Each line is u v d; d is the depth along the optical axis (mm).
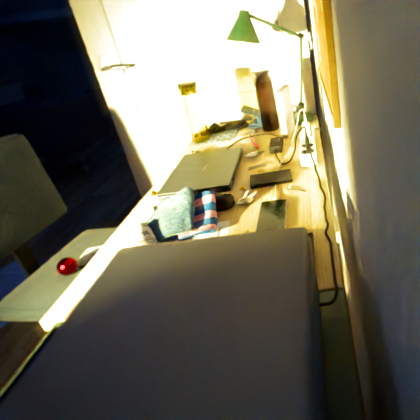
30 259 1297
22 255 1270
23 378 360
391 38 217
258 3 1627
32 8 3928
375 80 286
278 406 306
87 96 3262
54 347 392
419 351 242
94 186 3113
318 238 783
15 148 1237
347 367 498
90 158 3834
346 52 468
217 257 507
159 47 1681
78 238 1405
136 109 1790
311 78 1783
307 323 386
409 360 282
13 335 1625
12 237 1180
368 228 453
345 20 438
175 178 1125
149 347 378
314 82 2874
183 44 1682
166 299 441
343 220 1068
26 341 1583
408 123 201
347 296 1481
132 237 803
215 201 911
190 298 438
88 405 326
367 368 779
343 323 567
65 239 2348
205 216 875
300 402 307
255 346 364
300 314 395
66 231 2444
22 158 1254
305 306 407
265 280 452
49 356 382
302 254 492
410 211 221
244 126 1612
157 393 329
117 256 537
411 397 292
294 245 513
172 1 1603
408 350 281
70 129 2986
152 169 1940
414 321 247
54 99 4892
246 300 424
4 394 356
